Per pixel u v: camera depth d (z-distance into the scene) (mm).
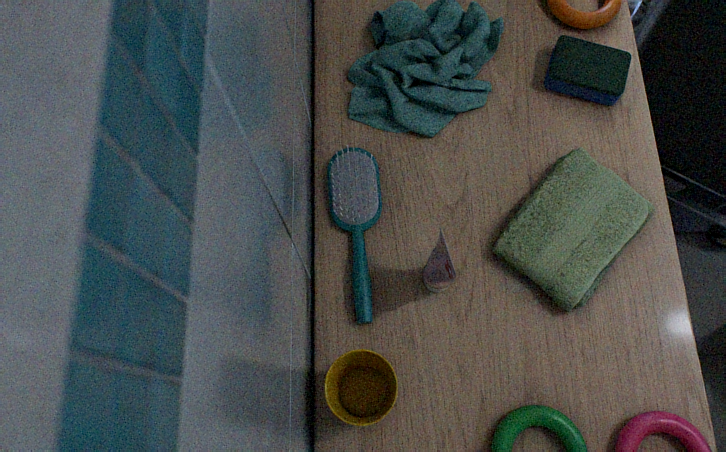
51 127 143
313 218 760
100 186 168
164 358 214
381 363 605
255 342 375
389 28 758
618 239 677
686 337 669
